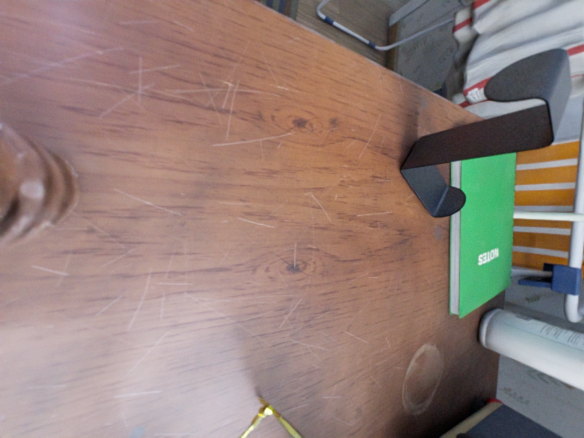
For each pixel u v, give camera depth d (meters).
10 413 0.098
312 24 1.160
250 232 0.147
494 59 0.592
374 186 0.202
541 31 0.542
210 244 0.135
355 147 0.188
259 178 0.148
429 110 0.237
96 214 0.108
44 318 0.101
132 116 0.113
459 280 0.268
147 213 0.118
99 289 0.110
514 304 0.941
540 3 0.547
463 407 0.320
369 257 0.205
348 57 0.179
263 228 0.151
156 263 0.122
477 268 0.288
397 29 1.386
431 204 0.241
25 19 0.093
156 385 0.125
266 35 0.145
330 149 0.175
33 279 0.099
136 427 0.122
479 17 0.643
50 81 0.098
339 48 0.174
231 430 0.149
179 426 0.133
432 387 0.274
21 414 0.100
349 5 1.271
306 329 0.174
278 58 0.150
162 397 0.127
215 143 0.133
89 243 0.108
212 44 0.129
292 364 0.170
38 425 0.102
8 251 0.095
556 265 0.440
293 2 1.090
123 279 0.115
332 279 0.184
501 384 0.494
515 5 0.574
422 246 0.245
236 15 0.135
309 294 0.174
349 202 0.189
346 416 0.202
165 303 0.125
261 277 0.153
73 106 0.102
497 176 0.302
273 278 0.157
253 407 0.156
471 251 0.277
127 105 0.112
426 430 0.273
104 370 0.113
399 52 1.385
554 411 0.431
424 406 0.267
